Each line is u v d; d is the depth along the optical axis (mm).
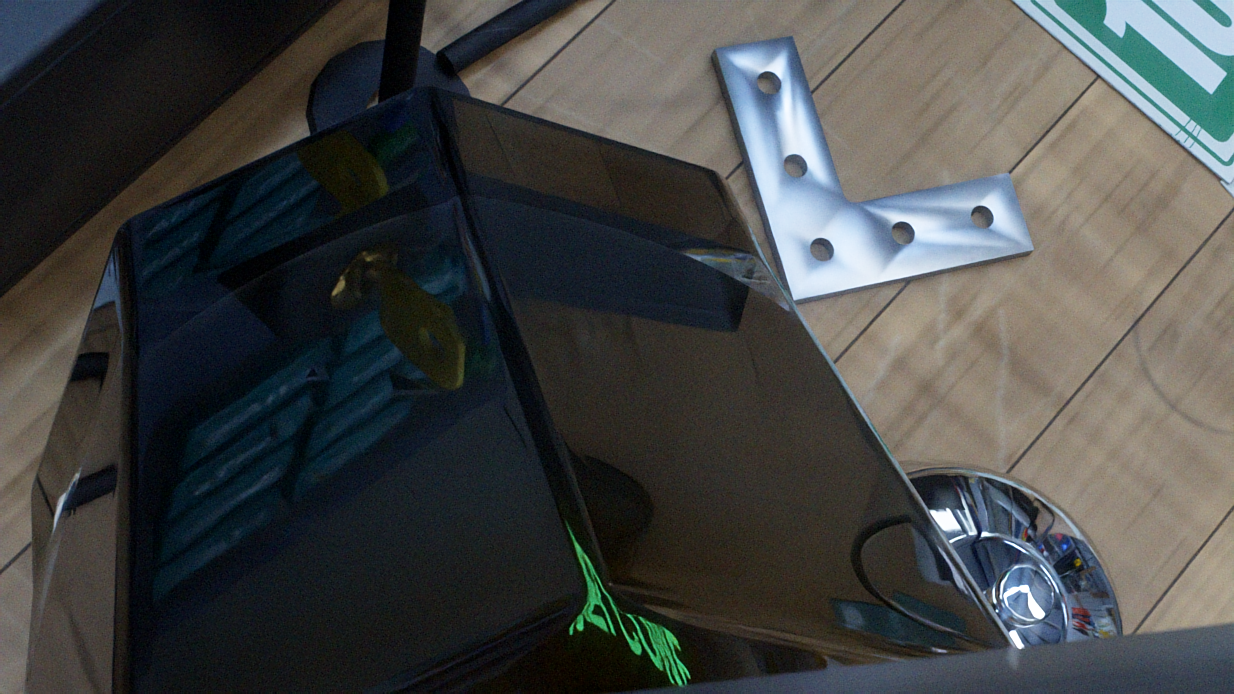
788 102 575
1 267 490
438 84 547
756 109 572
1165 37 618
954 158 591
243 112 534
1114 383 591
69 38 423
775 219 567
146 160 518
